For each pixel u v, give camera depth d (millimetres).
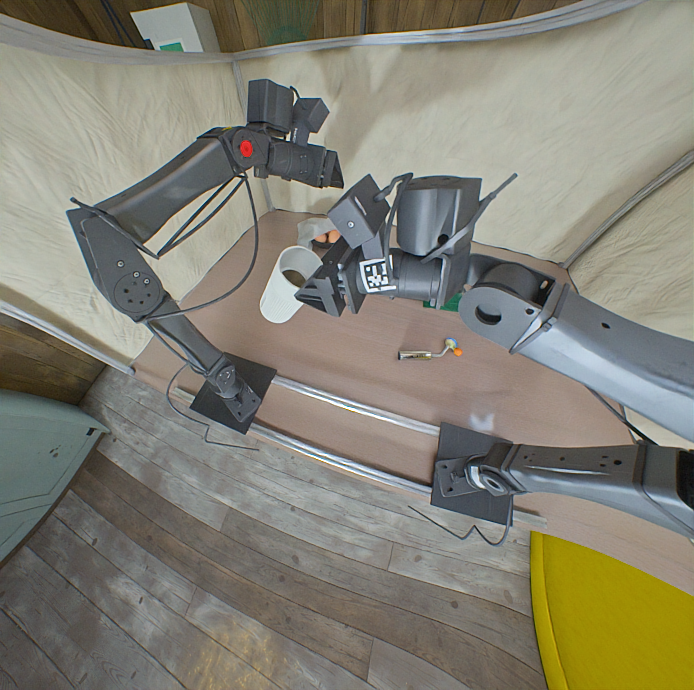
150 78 437
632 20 388
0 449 757
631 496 153
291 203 1068
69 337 436
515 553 854
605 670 565
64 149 356
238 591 832
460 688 656
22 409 849
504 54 447
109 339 556
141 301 241
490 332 188
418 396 553
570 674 616
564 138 522
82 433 1056
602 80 434
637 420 450
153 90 451
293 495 1068
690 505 137
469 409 526
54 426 914
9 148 305
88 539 925
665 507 138
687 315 412
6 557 882
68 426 979
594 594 607
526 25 401
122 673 705
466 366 591
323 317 706
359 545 935
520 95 492
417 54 495
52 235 376
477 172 697
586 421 481
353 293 258
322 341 657
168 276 707
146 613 780
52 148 342
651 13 383
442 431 479
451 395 549
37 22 862
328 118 706
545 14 387
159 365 633
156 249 631
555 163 577
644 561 336
